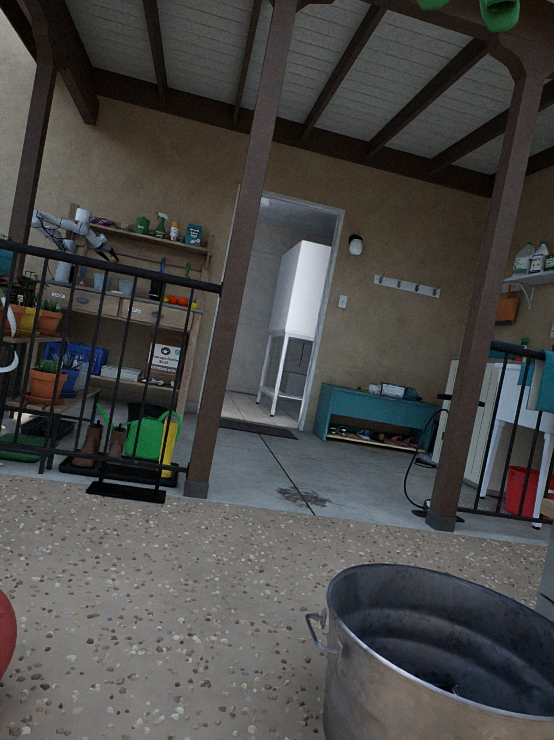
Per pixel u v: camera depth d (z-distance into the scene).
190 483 2.113
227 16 3.070
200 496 2.123
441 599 1.143
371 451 4.227
